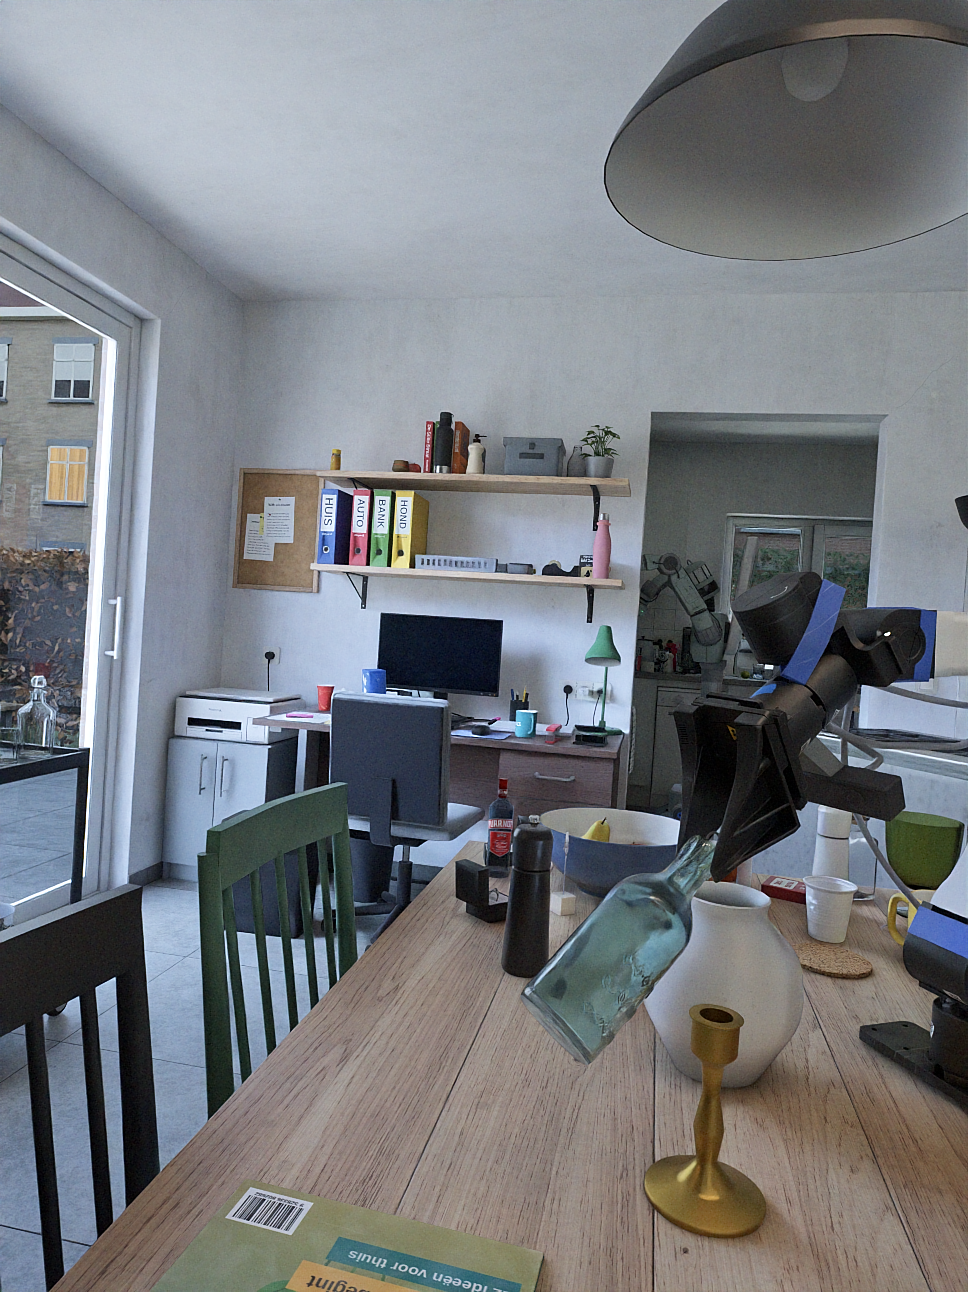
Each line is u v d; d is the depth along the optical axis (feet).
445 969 3.232
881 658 2.248
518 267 11.283
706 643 13.069
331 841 12.854
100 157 9.177
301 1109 2.256
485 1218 1.886
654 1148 2.193
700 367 11.790
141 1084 2.650
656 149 2.920
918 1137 2.312
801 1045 2.802
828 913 3.786
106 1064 6.998
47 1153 2.293
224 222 10.526
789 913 4.180
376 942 3.458
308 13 6.777
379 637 12.100
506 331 12.332
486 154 8.634
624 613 11.991
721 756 2.225
